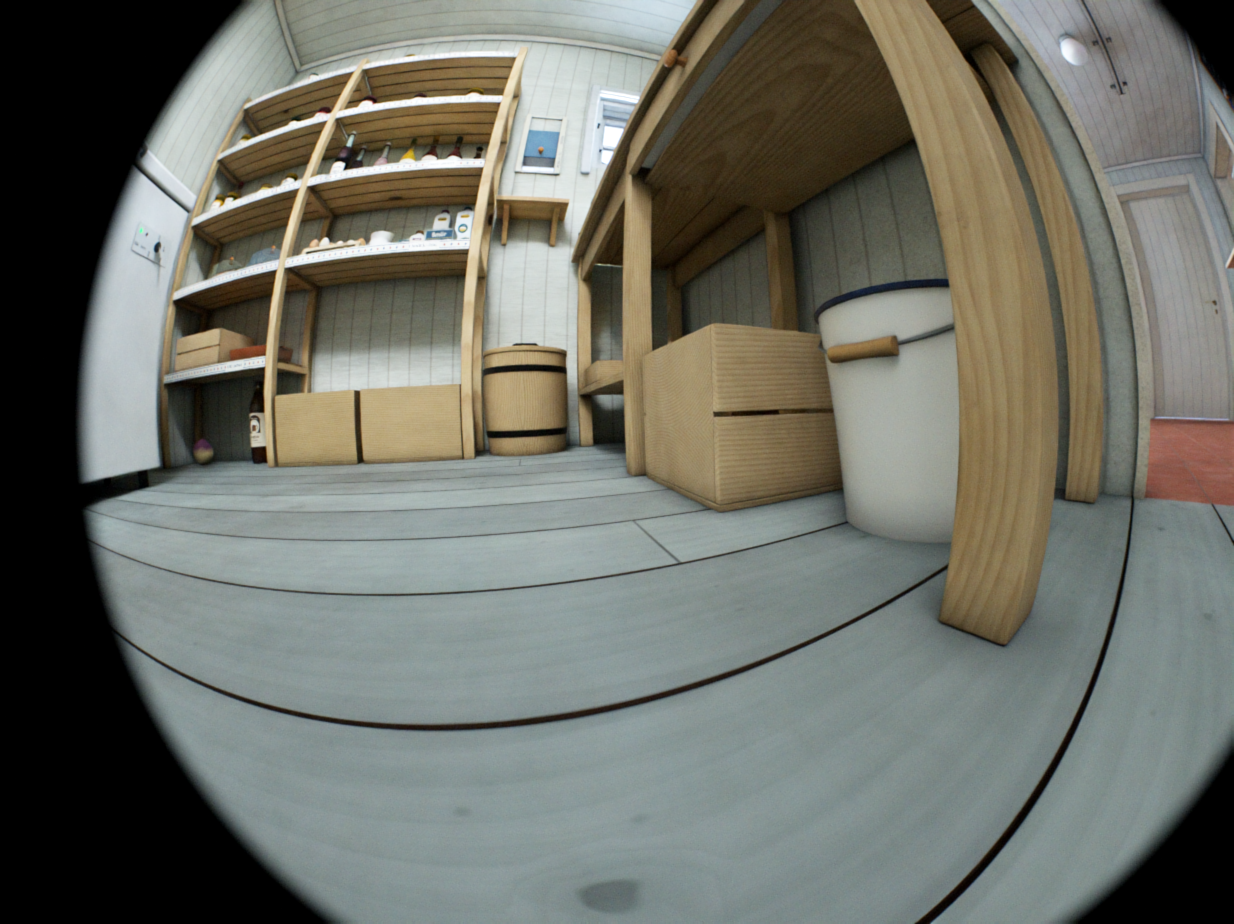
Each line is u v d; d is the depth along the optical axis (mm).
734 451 482
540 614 220
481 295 1286
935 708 115
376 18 591
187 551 115
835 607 224
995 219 140
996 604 149
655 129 571
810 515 444
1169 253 1214
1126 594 129
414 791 64
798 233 944
